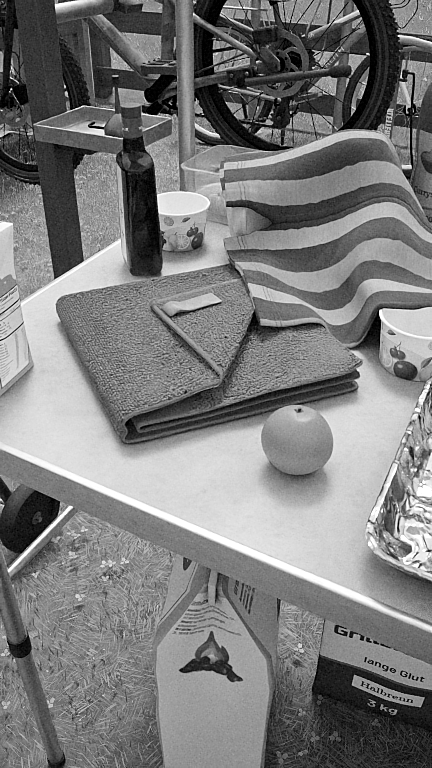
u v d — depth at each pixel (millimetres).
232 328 577
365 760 990
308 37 2983
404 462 471
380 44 1335
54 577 1263
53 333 646
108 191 2906
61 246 1642
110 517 500
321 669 1032
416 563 423
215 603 706
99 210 2730
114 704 1062
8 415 545
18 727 1029
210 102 1590
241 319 591
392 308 583
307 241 699
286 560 427
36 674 839
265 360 569
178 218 763
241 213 685
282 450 462
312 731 1027
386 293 598
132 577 1264
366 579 414
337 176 690
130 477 487
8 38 1720
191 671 796
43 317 671
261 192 685
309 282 682
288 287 662
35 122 1478
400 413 547
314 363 563
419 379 581
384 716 1045
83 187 2947
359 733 1023
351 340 626
